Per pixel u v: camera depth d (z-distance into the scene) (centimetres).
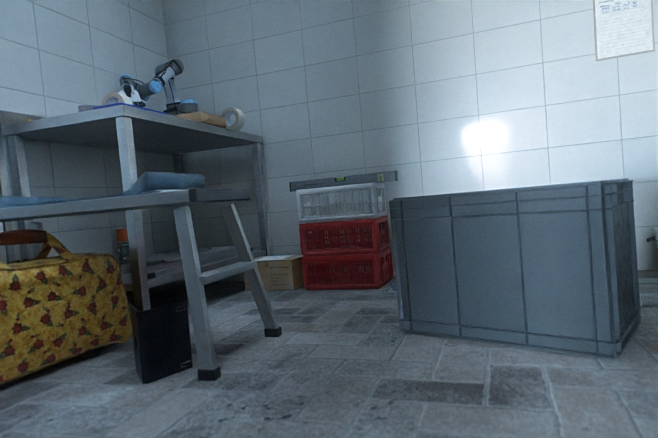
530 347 127.2
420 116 250.4
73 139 215.6
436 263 142.6
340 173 266.9
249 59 281.0
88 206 140.6
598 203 114.2
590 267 115.3
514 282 128.4
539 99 231.5
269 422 96.8
